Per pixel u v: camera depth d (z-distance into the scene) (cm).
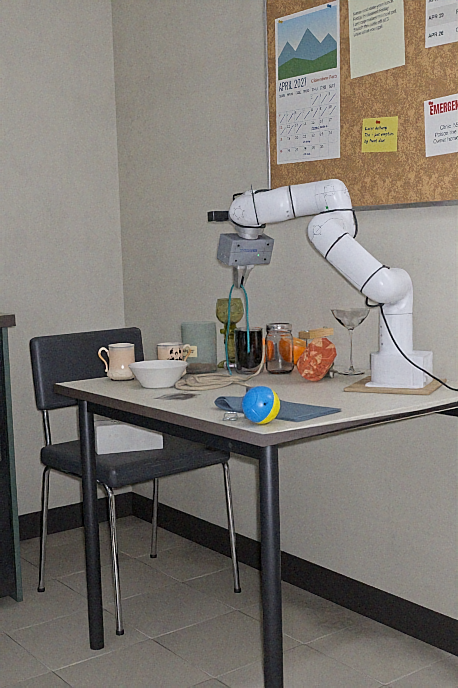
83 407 244.2
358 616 269.4
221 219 243.9
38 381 288.2
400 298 218.4
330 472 276.2
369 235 254.3
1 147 331.4
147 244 348.2
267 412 181.0
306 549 288.6
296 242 279.2
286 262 283.8
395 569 257.9
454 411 224.6
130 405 214.3
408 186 239.5
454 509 238.7
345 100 255.1
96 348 301.9
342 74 255.2
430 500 245.0
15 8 330.7
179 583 299.4
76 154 349.4
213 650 249.6
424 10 230.1
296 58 269.6
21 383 342.8
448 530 240.9
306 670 236.5
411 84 235.6
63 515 356.9
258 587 294.0
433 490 243.9
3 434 276.8
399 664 238.4
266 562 184.7
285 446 292.4
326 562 281.4
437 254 235.5
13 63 331.8
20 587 287.3
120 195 361.0
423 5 230.2
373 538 263.9
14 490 283.7
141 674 237.0
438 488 242.4
